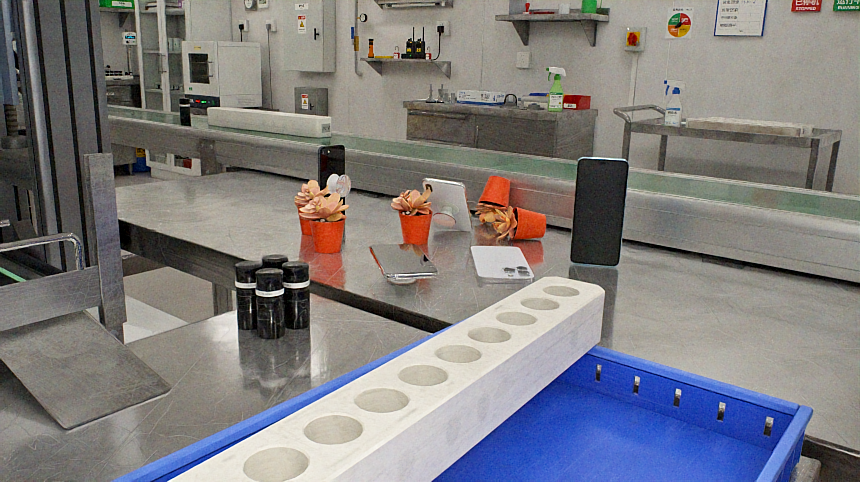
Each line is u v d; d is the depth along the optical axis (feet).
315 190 3.846
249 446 1.169
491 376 1.495
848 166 10.259
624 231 3.787
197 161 17.838
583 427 1.838
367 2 15.582
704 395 1.828
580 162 3.260
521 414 1.898
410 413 1.290
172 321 3.724
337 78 16.605
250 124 6.240
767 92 10.771
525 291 1.981
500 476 1.614
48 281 2.182
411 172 4.674
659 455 1.714
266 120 6.105
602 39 12.299
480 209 4.230
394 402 1.397
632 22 11.907
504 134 12.061
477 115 12.343
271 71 18.069
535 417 1.884
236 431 1.529
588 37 12.220
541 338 1.686
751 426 1.764
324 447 1.172
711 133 9.564
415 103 13.098
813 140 8.784
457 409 1.394
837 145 9.971
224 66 16.933
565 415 1.898
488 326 1.723
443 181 3.593
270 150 5.570
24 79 3.538
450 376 1.444
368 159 4.904
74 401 1.899
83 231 3.845
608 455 1.709
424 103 12.962
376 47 15.655
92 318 2.281
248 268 2.431
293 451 1.174
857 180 10.219
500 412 1.563
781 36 10.504
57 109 3.616
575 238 3.352
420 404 1.325
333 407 1.305
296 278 2.452
